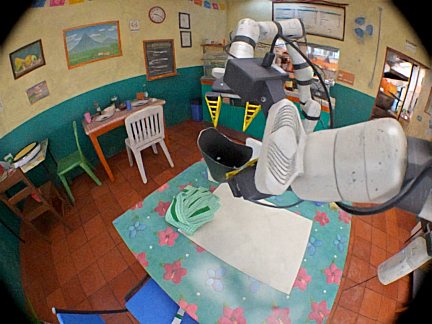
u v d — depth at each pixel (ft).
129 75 6.333
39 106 3.588
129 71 6.230
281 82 0.509
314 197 0.426
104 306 2.239
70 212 4.378
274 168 0.377
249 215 1.820
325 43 5.882
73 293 2.231
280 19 6.663
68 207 4.382
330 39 5.539
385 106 6.947
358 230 3.573
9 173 2.338
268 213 1.825
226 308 1.010
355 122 6.926
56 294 1.992
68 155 5.034
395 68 6.306
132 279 2.968
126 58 5.774
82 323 0.678
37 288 1.821
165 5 5.470
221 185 2.240
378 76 4.634
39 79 3.138
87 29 3.667
